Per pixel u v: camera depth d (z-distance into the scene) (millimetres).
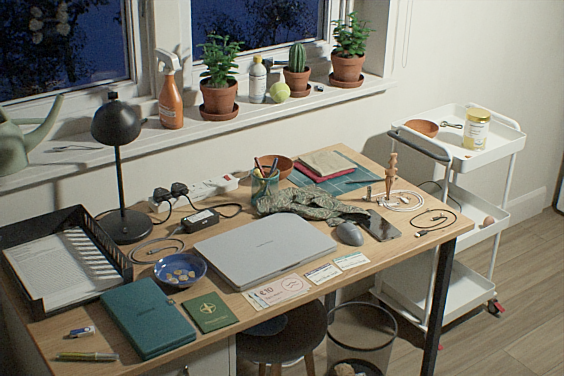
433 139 2511
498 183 3211
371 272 1835
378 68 2504
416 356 2605
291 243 1874
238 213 2032
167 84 2038
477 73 2795
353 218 2010
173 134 2059
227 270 1763
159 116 2106
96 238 1886
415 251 1912
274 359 1968
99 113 1690
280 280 1763
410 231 1977
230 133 2204
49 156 1921
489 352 2630
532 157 3293
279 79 2406
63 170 1870
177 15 2081
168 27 2080
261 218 2017
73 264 1785
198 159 2173
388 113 2587
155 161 2084
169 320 1585
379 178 2234
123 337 1569
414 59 2550
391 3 2372
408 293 2786
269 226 1942
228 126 2131
